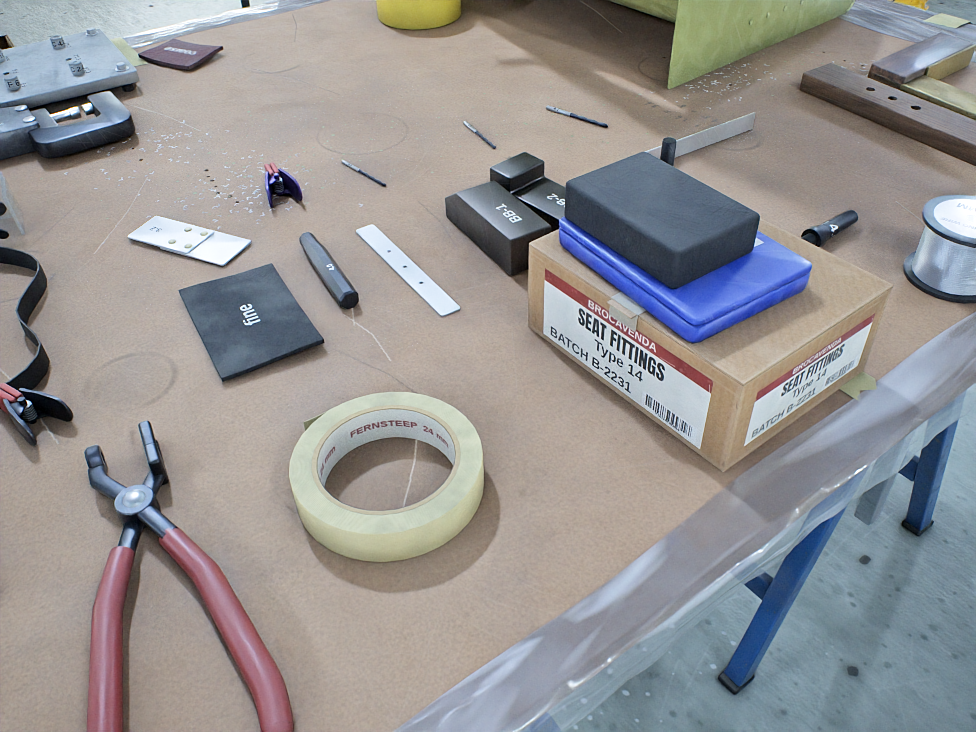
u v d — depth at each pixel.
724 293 0.475
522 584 0.438
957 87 0.867
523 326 0.595
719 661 1.273
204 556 0.438
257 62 0.953
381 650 0.412
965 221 0.594
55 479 0.499
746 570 1.191
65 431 0.528
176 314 0.614
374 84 0.903
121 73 0.883
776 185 0.730
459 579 0.442
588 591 0.435
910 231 0.673
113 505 0.483
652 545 0.455
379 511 0.445
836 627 1.310
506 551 0.454
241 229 0.696
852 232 0.674
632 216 0.488
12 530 0.471
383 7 1.015
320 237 0.685
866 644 1.288
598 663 0.414
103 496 0.488
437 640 0.416
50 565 0.453
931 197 0.710
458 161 0.774
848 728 1.193
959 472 1.536
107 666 0.393
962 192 0.715
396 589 0.438
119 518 0.476
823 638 1.297
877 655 1.274
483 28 1.015
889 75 0.849
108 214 0.718
